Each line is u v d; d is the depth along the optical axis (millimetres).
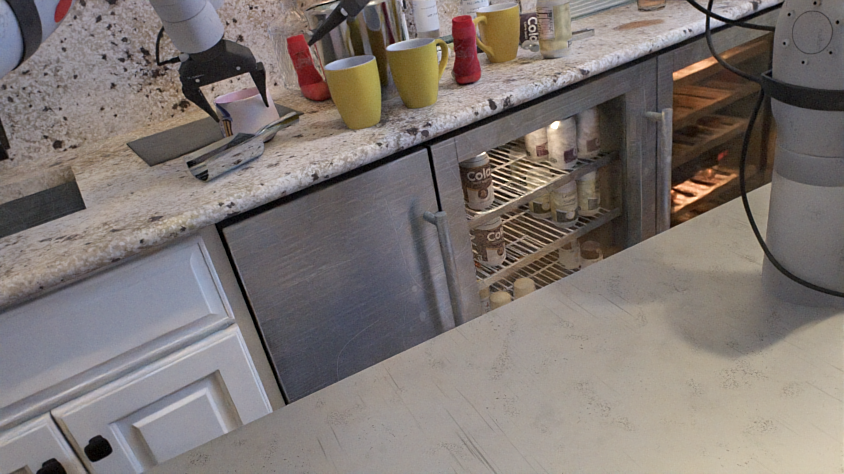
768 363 578
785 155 592
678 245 784
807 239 605
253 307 962
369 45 1094
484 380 625
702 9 651
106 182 1006
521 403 588
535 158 1472
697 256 755
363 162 937
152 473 591
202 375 949
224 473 575
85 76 1226
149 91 1299
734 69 648
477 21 1201
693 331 635
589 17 1528
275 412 638
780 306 646
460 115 1013
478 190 1280
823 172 567
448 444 558
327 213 981
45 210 1146
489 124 1109
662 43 1233
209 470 582
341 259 1025
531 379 614
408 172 1044
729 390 557
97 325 838
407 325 1155
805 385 547
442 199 1104
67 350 827
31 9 444
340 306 1054
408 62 1017
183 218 815
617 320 673
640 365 605
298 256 977
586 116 1394
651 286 717
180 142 1131
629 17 1443
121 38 1239
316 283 1012
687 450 508
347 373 1111
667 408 551
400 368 665
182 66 907
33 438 837
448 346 684
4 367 790
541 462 523
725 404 543
